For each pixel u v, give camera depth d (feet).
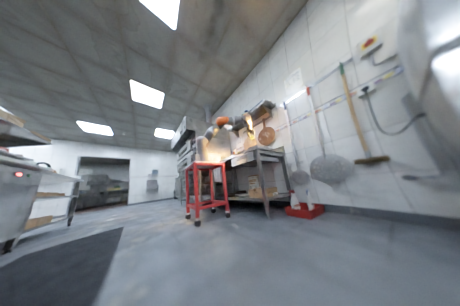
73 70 7.558
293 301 1.436
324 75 4.916
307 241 2.593
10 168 4.311
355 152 4.149
